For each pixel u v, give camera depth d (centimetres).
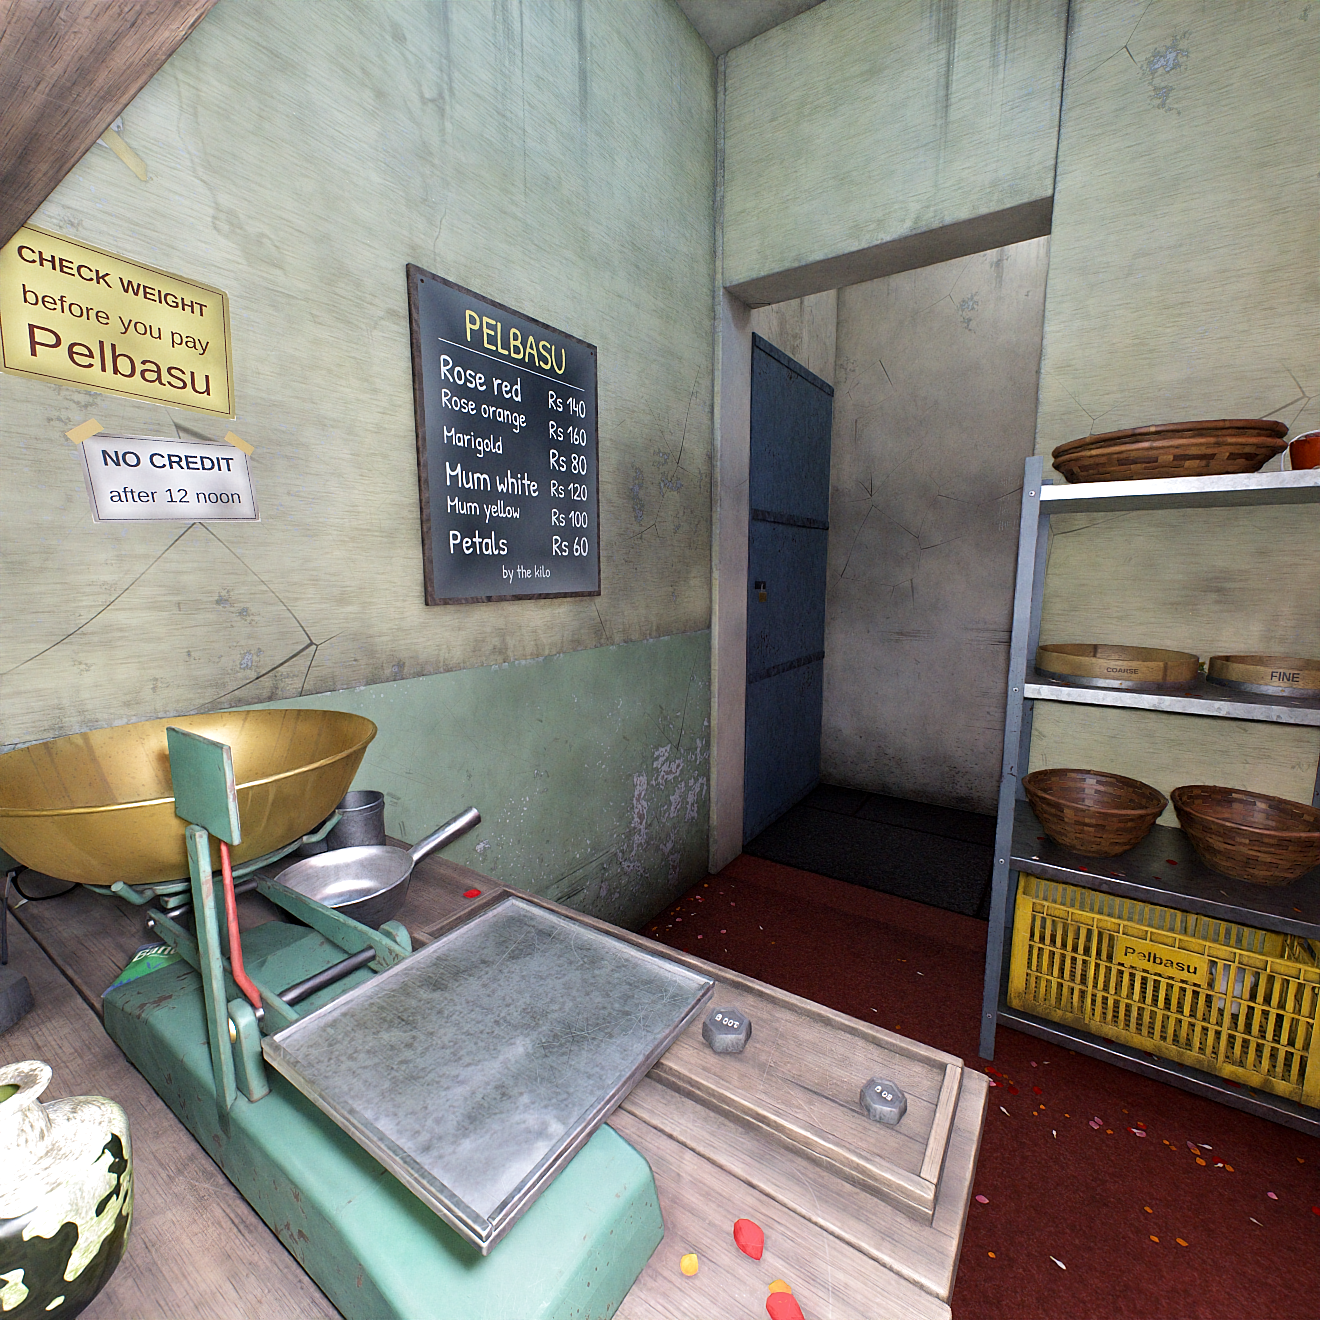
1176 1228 112.0
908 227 176.3
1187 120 142.2
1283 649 144.1
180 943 43.4
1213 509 147.8
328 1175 31.1
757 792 271.1
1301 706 114.0
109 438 85.4
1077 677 135.1
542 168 145.1
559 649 162.6
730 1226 35.8
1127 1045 137.4
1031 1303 100.6
